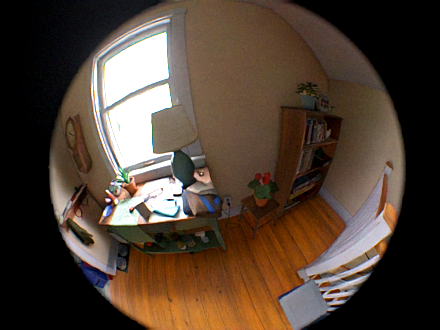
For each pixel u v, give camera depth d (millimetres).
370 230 119
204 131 774
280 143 956
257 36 415
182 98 596
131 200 601
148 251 759
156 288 508
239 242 1046
